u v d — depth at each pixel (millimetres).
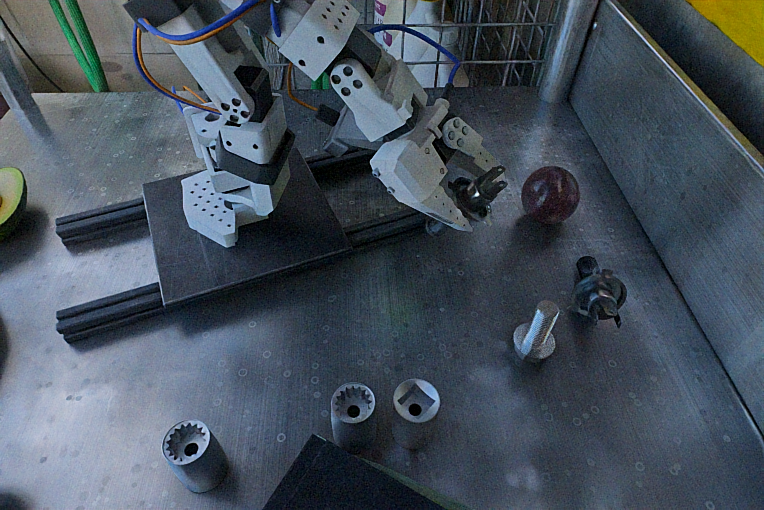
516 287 440
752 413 360
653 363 391
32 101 625
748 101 449
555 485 329
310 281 442
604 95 556
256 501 320
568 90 637
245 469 333
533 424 356
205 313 417
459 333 407
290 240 438
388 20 1087
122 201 509
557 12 635
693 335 409
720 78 482
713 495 326
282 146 412
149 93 649
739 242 368
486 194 395
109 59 1718
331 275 447
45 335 400
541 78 696
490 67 1266
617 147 532
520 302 429
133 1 297
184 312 417
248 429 351
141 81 1783
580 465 338
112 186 524
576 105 626
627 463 339
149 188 482
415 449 343
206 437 300
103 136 584
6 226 449
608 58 545
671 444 348
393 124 332
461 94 658
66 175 535
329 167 527
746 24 441
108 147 569
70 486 324
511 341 403
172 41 281
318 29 294
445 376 381
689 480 332
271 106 380
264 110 368
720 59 481
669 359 394
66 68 1733
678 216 436
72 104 629
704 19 501
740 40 448
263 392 370
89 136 583
